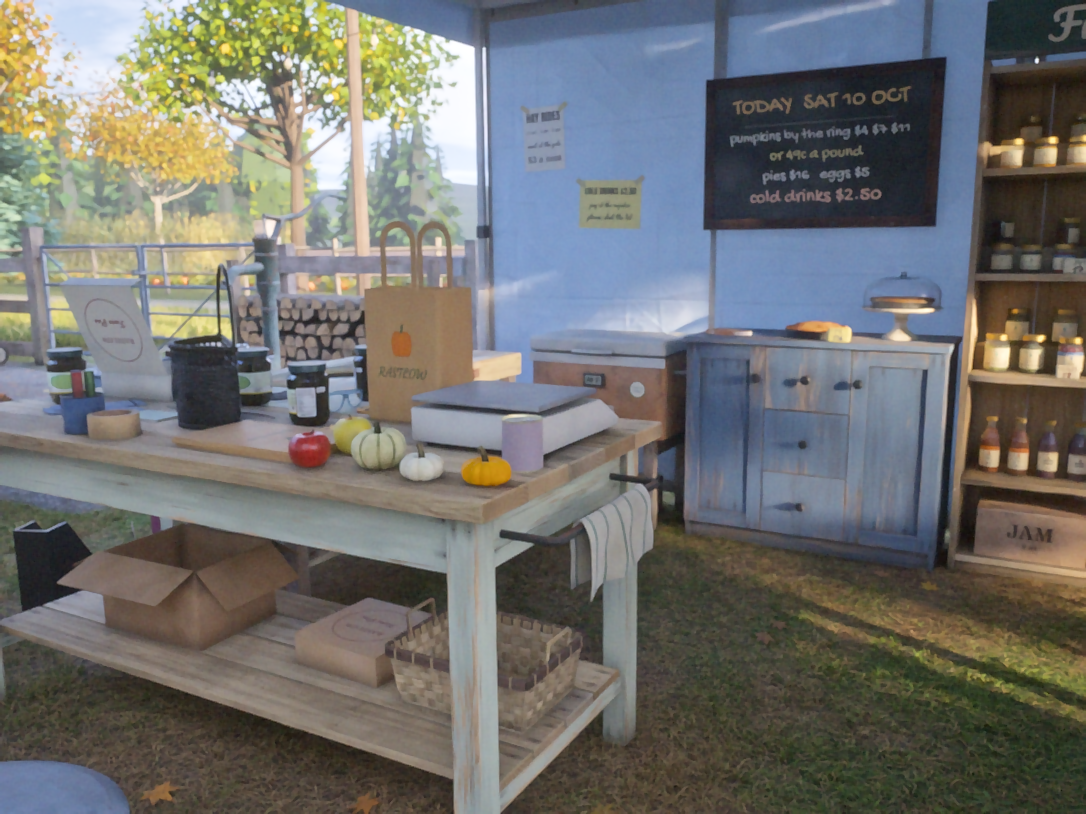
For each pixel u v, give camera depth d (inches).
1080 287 127.15
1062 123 125.08
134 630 91.90
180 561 101.74
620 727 85.04
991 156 125.82
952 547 129.00
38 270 357.31
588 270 165.89
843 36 138.99
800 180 143.80
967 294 122.88
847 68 137.69
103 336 95.54
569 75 161.59
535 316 172.76
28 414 89.13
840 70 138.21
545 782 79.35
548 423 67.91
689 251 156.15
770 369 134.37
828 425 131.59
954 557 129.30
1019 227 129.56
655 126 155.51
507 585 123.80
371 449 64.50
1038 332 130.52
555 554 136.65
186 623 88.15
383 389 83.73
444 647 83.61
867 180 139.05
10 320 510.61
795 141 143.21
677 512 157.39
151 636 90.85
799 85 141.59
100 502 79.85
